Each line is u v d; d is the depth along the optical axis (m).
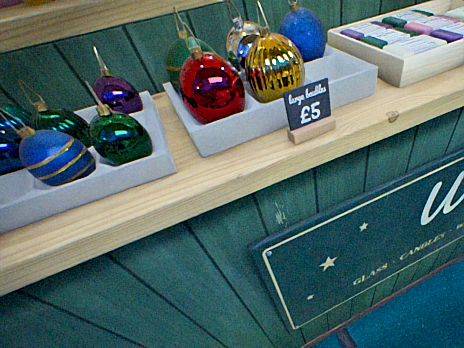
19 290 0.287
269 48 0.291
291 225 0.428
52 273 0.262
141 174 0.284
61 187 0.260
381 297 0.972
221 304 0.496
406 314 1.003
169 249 0.346
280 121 0.329
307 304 0.661
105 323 0.385
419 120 0.360
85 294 0.332
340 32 0.451
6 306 0.293
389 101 0.353
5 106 0.311
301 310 0.670
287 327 0.706
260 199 0.360
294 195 0.386
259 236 0.412
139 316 0.410
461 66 0.397
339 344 0.959
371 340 0.957
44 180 0.260
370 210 0.492
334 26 0.510
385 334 0.965
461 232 0.846
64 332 0.360
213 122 0.296
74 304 0.335
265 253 0.431
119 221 0.259
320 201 0.423
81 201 0.276
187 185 0.283
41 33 0.347
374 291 0.882
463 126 0.466
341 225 0.481
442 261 1.024
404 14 0.470
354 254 0.590
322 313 0.759
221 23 0.427
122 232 0.267
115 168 0.271
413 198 0.539
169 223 0.286
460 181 0.586
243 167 0.293
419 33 0.420
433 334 0.948
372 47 0.384
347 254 0.573
